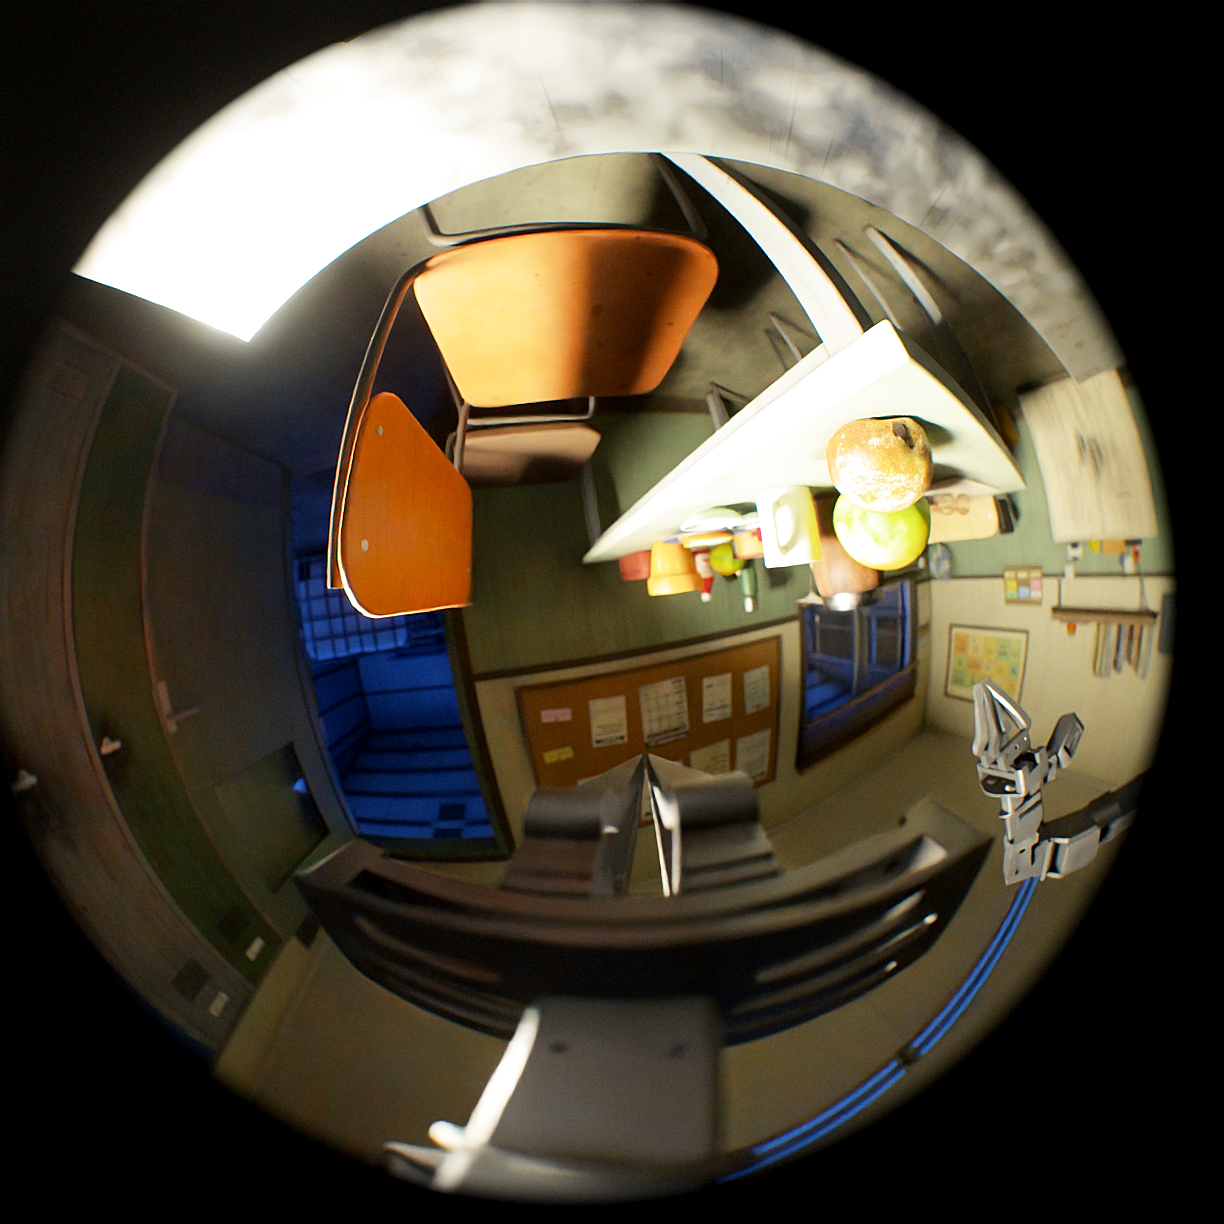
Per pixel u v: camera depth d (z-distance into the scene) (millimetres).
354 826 1294
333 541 222
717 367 1087
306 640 2731
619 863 85
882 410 130
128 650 225
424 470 345
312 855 852
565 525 1317
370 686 10621
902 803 1115
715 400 1292
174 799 249
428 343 774
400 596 306
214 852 299
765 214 108
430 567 389
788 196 209
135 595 266
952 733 1310
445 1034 379
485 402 560
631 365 498
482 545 1283
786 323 734
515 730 1309
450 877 54
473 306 306
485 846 1326
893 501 157
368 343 673
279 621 1106
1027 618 630
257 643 942
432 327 325
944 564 1348
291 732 1039
